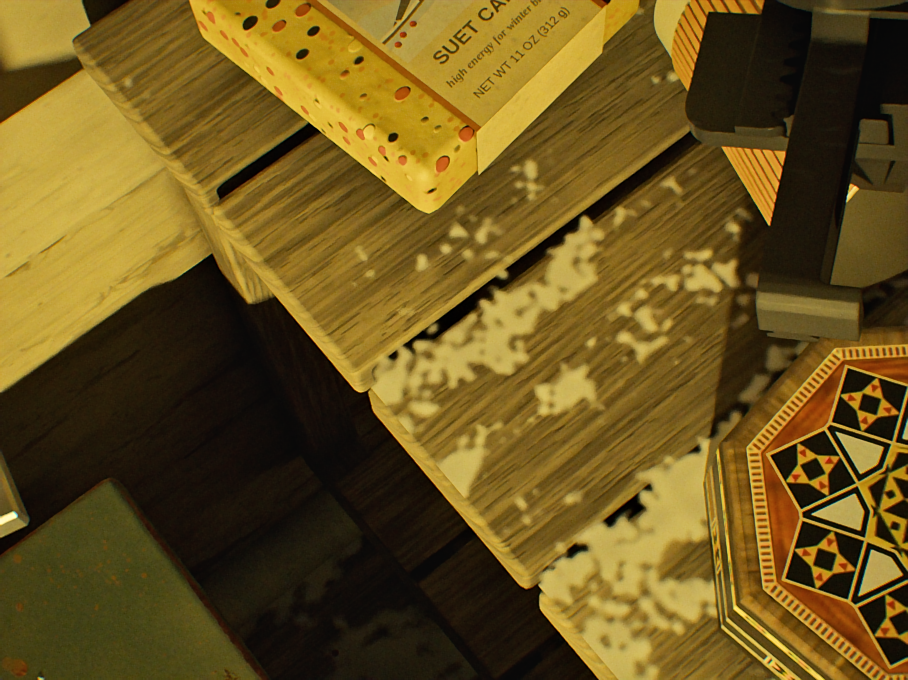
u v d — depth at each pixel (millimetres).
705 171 568
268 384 1061
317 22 521
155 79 589
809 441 477
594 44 537
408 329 549
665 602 511
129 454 982
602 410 536
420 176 503
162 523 1106
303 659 1280
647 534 519
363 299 554
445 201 526
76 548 723
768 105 289
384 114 508
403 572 1109
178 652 704
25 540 726
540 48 515
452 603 1077
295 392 990
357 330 549
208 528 1188
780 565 464
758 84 291
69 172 699
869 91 291
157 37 596
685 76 539
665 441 531
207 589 1272
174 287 861
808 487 472
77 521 727
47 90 635
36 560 721
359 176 572
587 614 511
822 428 479
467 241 561
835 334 267
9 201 687
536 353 544
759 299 266
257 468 1168
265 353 934
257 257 562
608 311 549
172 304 870
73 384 864
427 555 1090
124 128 702
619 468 528
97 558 721
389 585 1301
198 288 876
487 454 531
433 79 512
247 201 569
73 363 850
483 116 506
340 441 1123
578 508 524
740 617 474
